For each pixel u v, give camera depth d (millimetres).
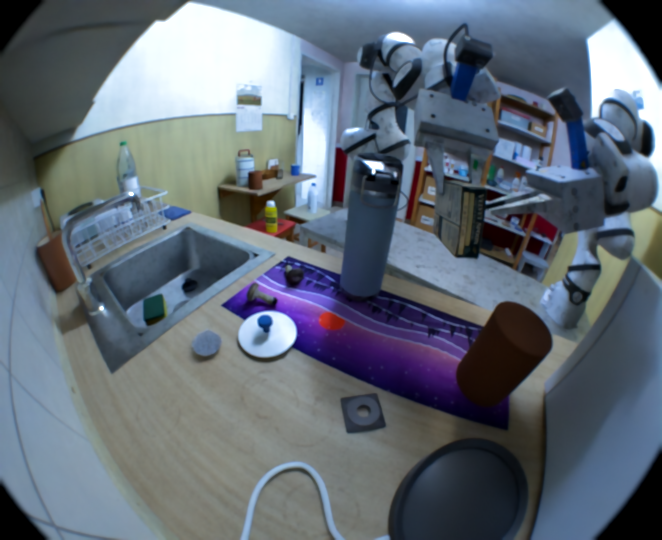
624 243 234
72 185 703
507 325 219
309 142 3315
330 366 316
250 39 1234
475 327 382
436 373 304
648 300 63
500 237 2532
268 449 211
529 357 181
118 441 166
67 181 667
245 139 1711
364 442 224
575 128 137
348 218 372
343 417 252
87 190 799
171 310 566
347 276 414
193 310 384
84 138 663
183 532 101
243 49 1245
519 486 122
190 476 163
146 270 578
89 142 702
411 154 2826
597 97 333
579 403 135
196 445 198
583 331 432
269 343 329
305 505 157
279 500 160
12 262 135
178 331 342
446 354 332
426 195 2569
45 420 72
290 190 2519
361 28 1324
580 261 404
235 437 217
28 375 84
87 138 680
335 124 2854
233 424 231
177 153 1248
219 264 660
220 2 776
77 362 235
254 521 135
